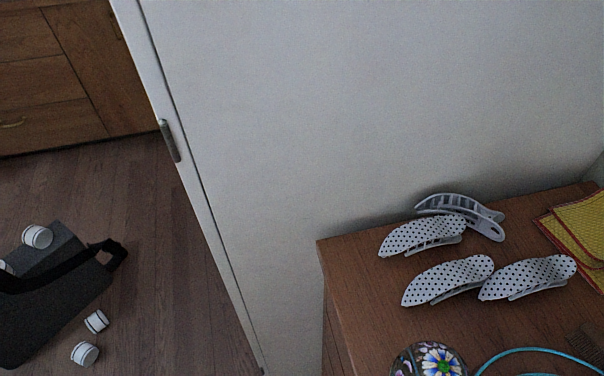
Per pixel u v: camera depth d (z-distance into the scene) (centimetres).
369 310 46.9
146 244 154.9
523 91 44.4
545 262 46.3
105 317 134.6
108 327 133.3
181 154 40.1
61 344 130.0
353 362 43.1
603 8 38.2
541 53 40.7
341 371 62.3
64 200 170.9
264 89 36.3
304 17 31.9
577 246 50.6
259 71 34.7
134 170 181.5
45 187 176.2
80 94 166.0
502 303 46.9
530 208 55.9
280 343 88.4
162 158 186.0
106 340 130.4
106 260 150.6
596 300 46.8
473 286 46.3
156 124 186.5
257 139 40.7
